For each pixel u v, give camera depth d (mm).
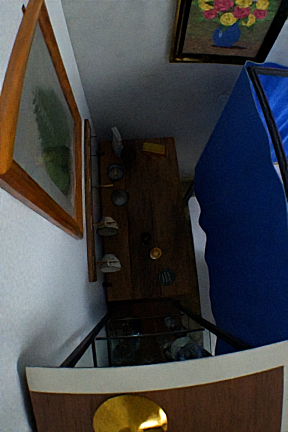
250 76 716
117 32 793
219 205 1080
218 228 1199
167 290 1320
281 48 857
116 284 1324
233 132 861
